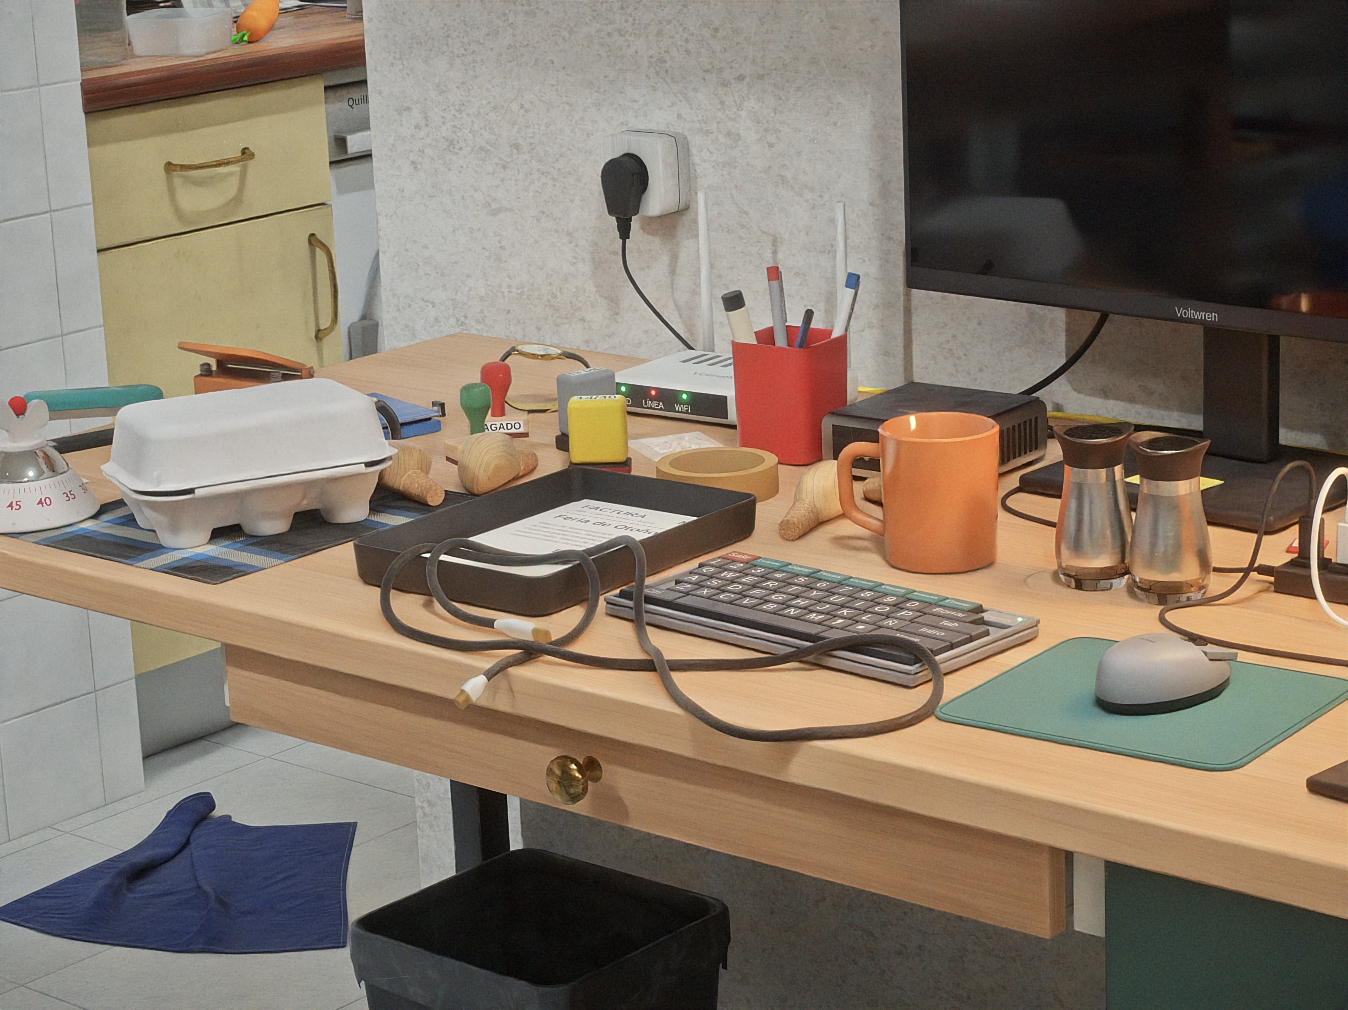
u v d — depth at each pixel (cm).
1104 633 201.7
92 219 384.0
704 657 200.4
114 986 343.1
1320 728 182.6
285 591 218.7
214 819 389.2
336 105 421.5
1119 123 230.9
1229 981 172.2
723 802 194.1
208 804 391.3
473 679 198.4
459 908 285.7
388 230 306.8
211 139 399.8
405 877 370.3
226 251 404.2
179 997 339.5
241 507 230.6
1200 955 173.1
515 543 225.2
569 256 291.9
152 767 411.4
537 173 292.2
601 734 195.5
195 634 219.4
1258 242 225.1
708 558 222.2
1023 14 234.6
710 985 276.0
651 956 267.7
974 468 214.1
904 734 184.6
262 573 223.4
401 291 307.5
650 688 194.8
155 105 392.2
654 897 281.8
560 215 291.5
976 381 264.7
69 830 390.2
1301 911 168.2
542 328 296.2
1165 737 181.3
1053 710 186.7
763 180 274.9
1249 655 196.1
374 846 380.5
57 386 383.4
